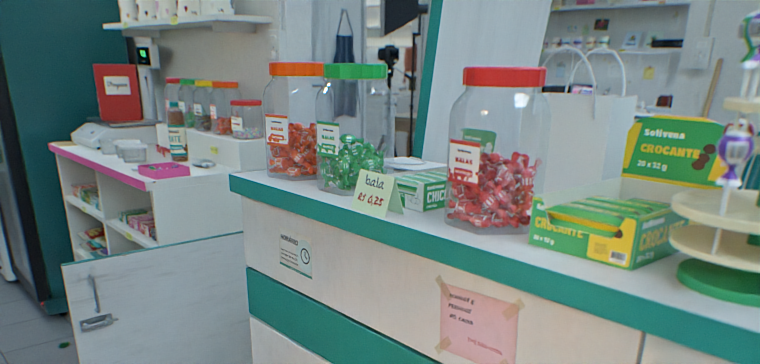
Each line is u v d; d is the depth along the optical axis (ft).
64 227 10.097
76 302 6.002
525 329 2.240
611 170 2.686
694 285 1.841
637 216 2.083
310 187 3.251
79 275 5.945
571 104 2.637
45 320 10.409
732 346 1.627
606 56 18.676
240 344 7.401
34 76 9.204
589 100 2.576
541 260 2.113
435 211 2.769
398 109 23.376
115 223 7.931
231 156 7.202
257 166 7.245
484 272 2.241
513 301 2.253
